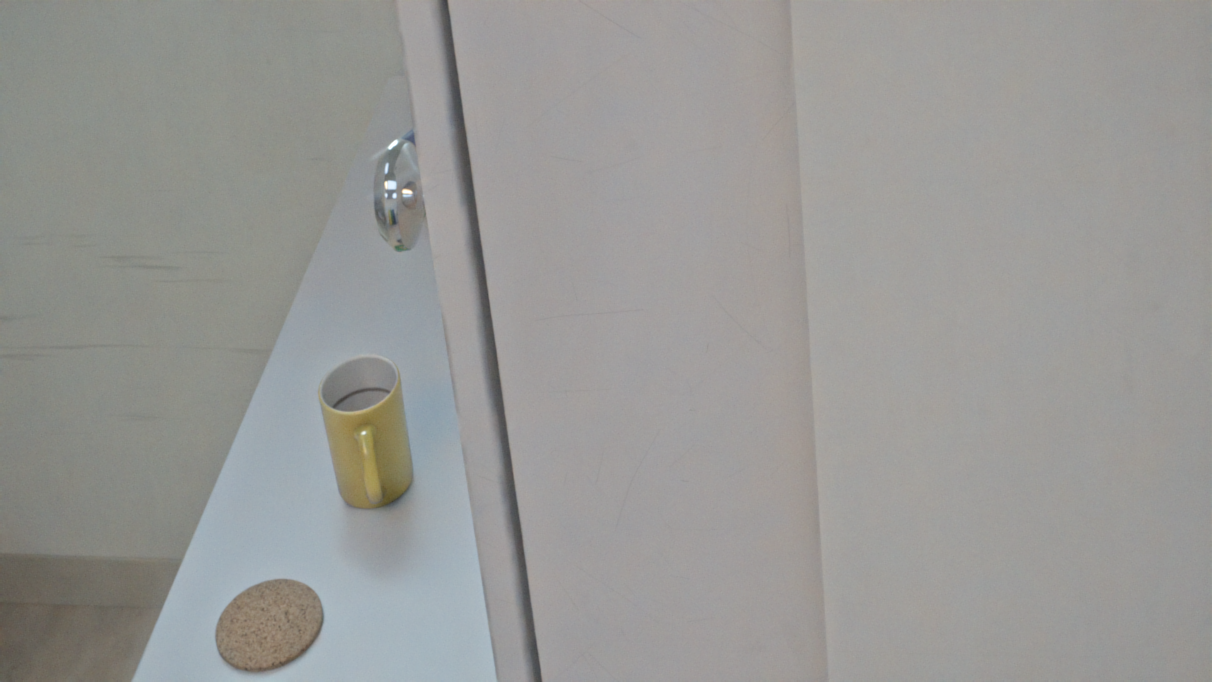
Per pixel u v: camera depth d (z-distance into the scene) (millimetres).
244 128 2722
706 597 796
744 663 808
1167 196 547
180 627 1939
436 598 1925
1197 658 615
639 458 771
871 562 620
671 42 689
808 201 566
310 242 2788
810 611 791
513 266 741
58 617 3157
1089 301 565
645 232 725
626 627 811
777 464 761
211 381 2929
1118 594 610
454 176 730
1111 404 580
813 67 547
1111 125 540
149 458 3016
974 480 600
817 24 541
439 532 1990
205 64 2687
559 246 734
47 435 3030
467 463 788
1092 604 613
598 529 790
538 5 691
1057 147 546
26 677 3071
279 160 2735
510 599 816
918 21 536
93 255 2862
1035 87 539
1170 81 531
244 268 2827
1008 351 577
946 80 542
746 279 726
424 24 703
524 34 697
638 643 813
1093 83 535
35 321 2935
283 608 1931
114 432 3005
